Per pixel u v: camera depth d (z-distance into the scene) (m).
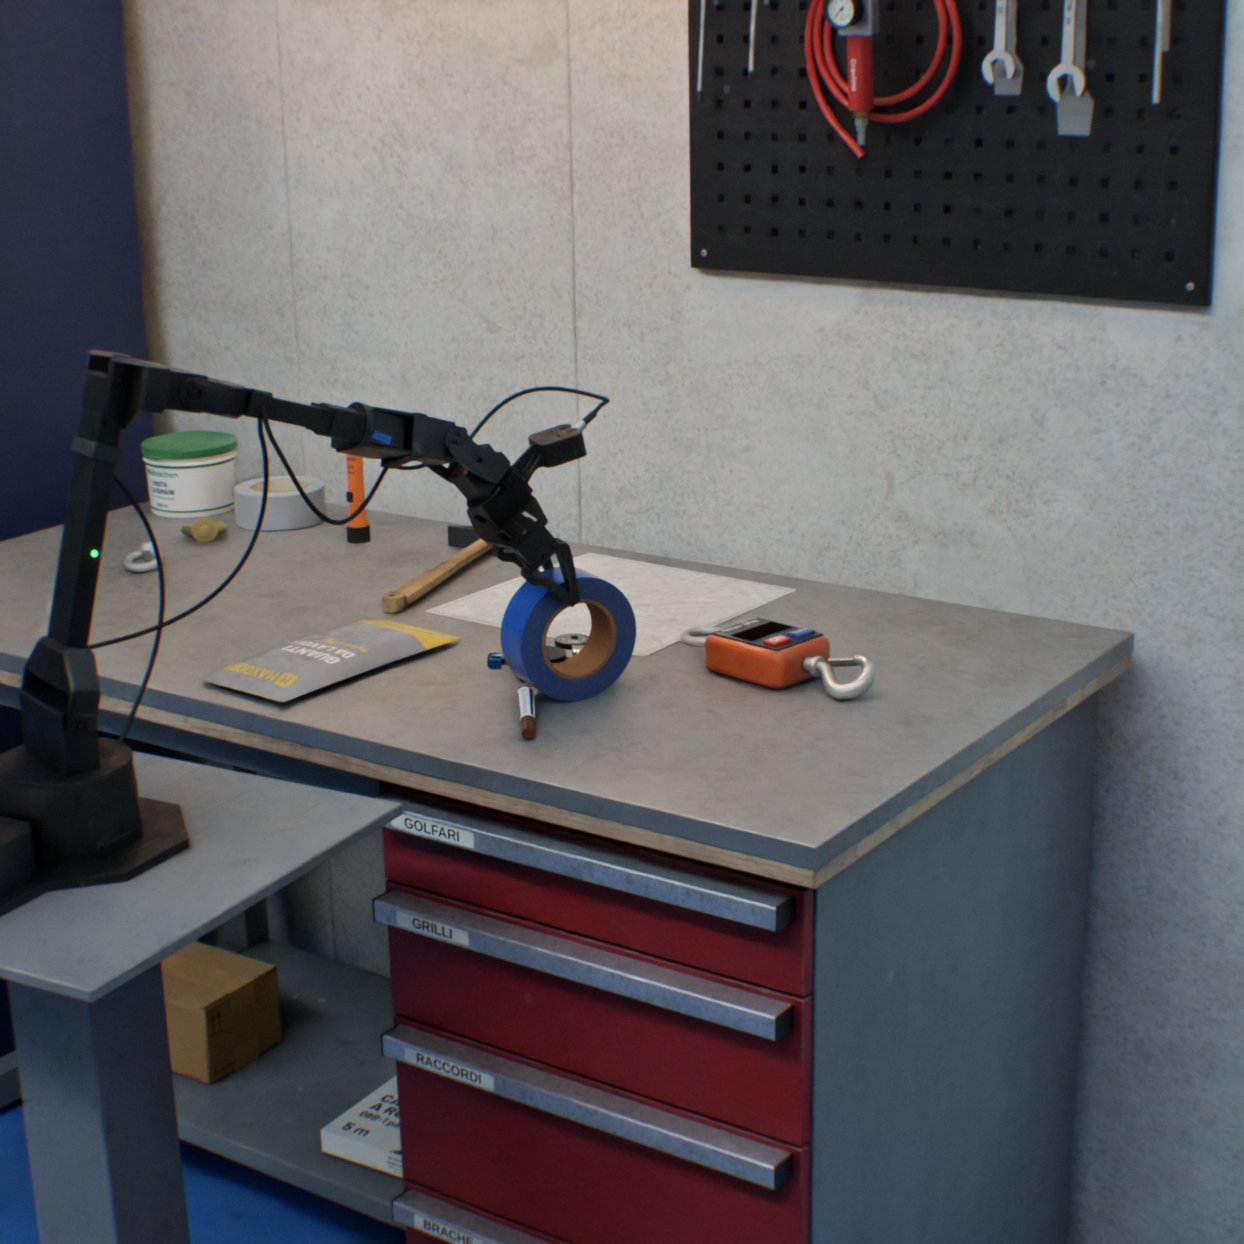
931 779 1.949
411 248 2.860
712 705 2.130
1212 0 2.144
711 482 2.677
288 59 2.899
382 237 2.885
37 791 1.800
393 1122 2.673
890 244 2.430
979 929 2.183
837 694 2.129
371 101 2.834
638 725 2.077
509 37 2.678
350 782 2.148
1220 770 2.378
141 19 3.041
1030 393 2.393
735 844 1.826
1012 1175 2.381
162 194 3.107
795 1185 1.940
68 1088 1.899
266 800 1.975
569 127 2.663
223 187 3.032
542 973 2.056
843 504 2.574
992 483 2.451
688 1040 1.970
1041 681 2.183
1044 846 2.299
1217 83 2.164
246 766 2.234
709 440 2.663
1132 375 2.317
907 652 2.286
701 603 2.477
